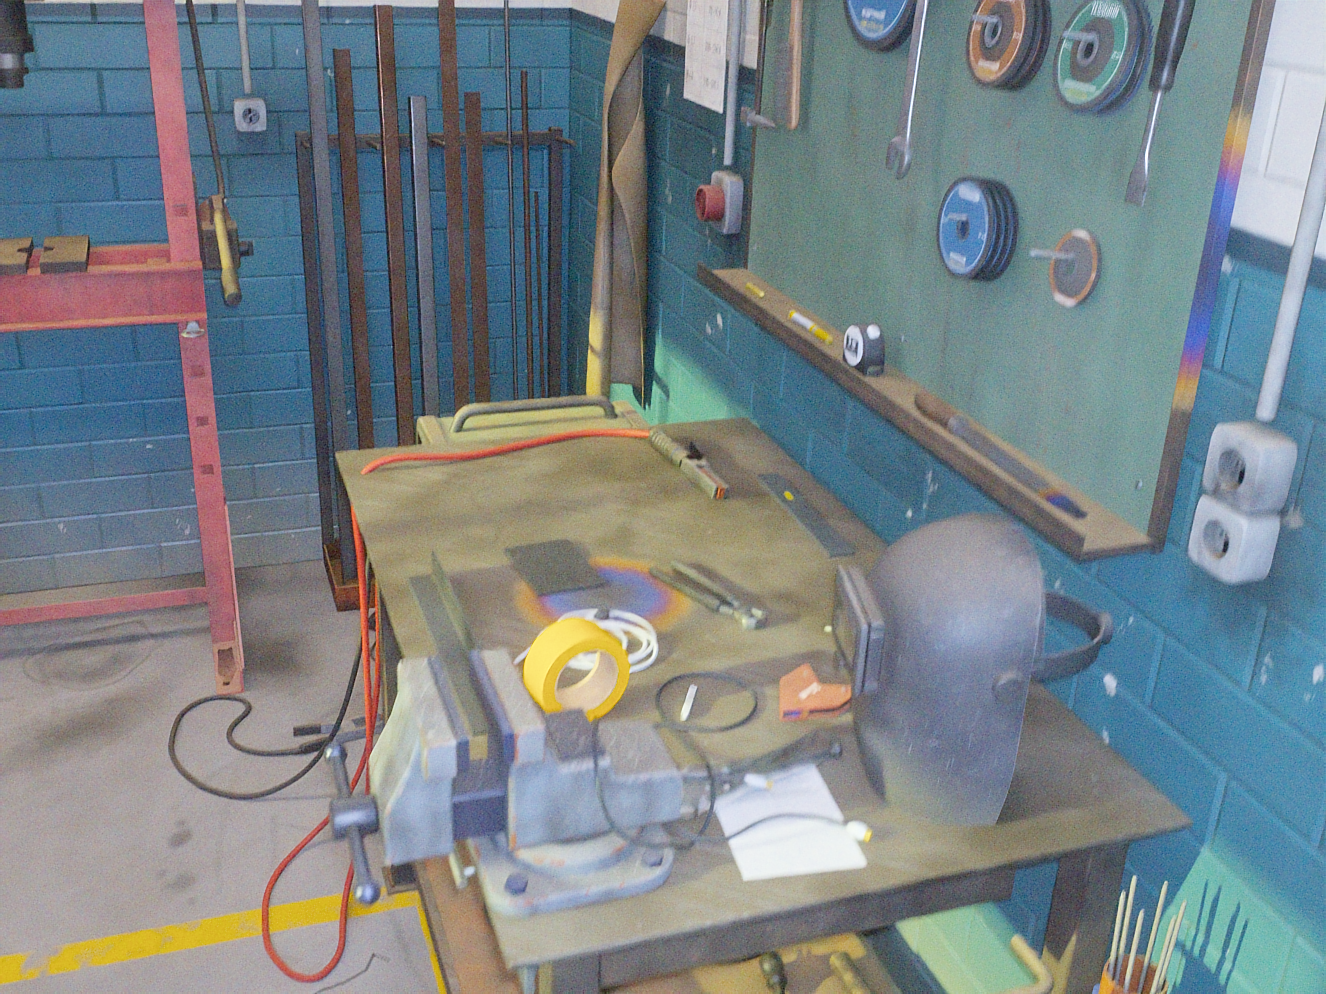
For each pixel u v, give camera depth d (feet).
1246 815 4.717
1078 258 5.045
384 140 10.983
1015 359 5.583
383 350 11.952
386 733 4.333
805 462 7.846
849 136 6.744
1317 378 4.226
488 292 12.055
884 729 4.671
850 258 6.863
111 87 10.458
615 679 5.235
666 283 9.786
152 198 10.860
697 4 8.672
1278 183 4.307
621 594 6.198
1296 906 4.535
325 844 8.882
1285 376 4.305
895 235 6.411
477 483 7.272
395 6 10.887
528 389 12.130
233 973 7.818
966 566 4.513
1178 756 5.016
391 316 11.499
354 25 10.852
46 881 8.463
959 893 5.155
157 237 10.989
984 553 4.541
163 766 9.585
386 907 8.360
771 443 7.950
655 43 9.513
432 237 11.705
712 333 9.032
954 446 5.515
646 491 7.257
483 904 7.209
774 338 8.109
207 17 10.481
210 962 7.889
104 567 11.911
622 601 6.138
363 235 11.513
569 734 4.415
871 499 7.130
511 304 11.861
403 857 4.208
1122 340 4.933
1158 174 4.667
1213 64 4.373
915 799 4.714
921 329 6.271
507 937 4.165
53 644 11.021
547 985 4.381
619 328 10.469
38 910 8.227
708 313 9.061
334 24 10.799
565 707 5.164
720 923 4.271
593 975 4.362
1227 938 4.874
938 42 5.894
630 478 7.408
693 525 6.893
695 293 9.254
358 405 11.582
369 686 7.905
